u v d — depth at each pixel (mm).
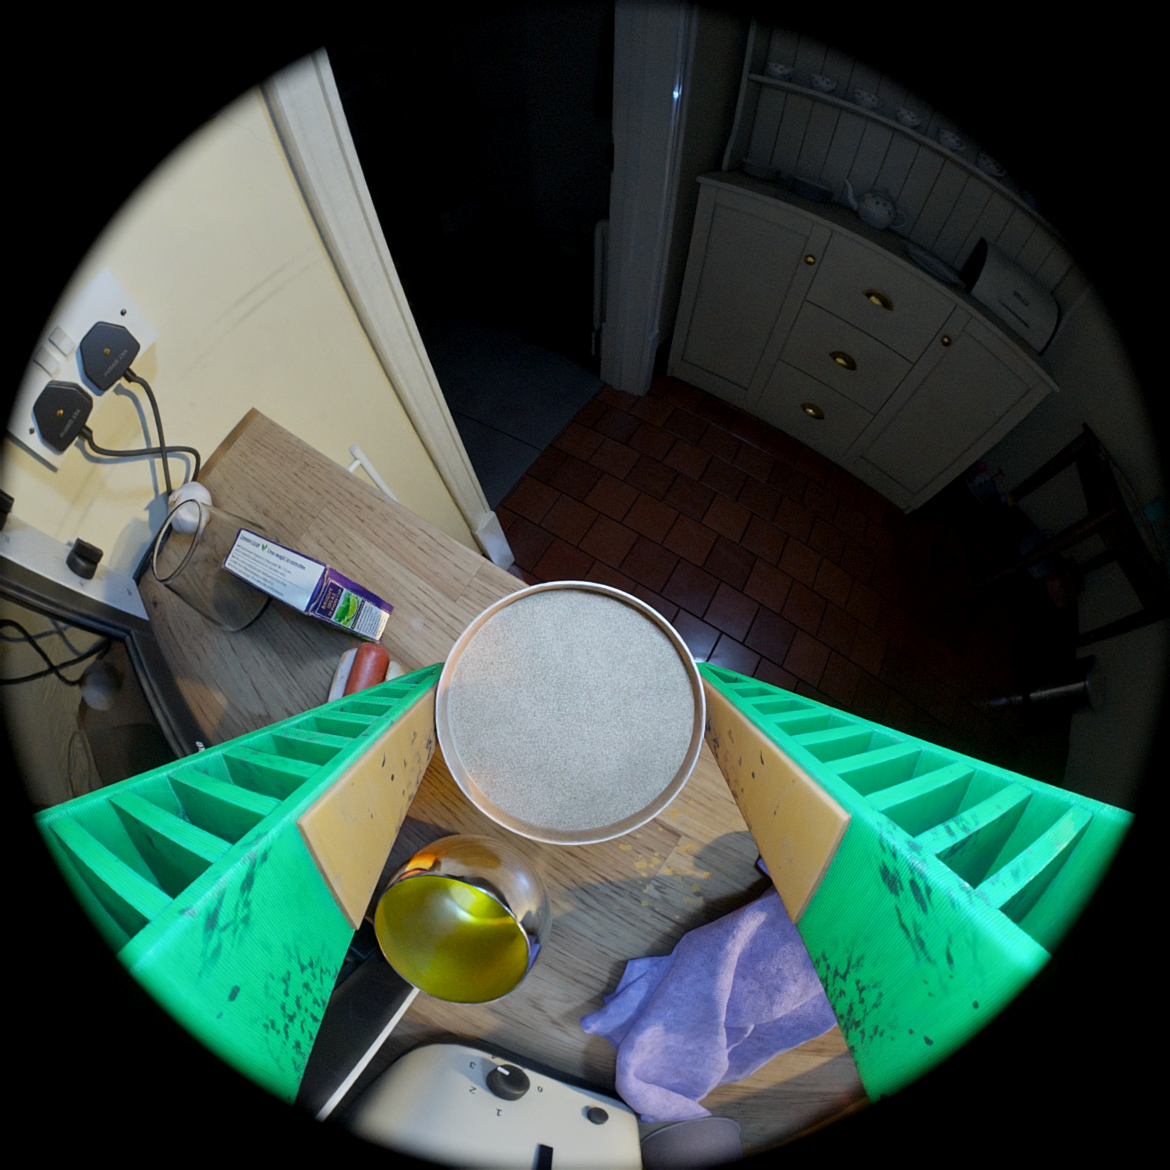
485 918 162
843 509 1293
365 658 177
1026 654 1056
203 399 246
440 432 628
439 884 166
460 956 134
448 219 2116
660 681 83
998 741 941
